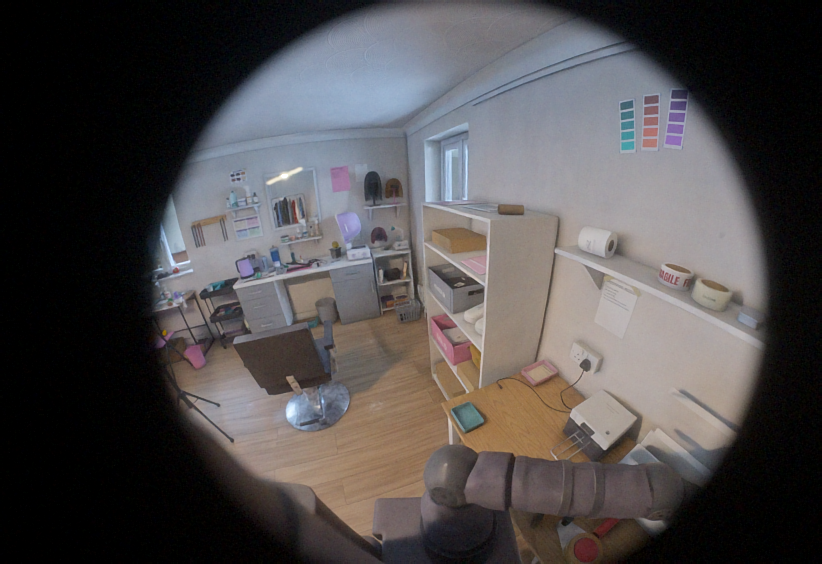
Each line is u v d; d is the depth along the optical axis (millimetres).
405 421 1759
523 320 1176
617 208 770
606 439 703
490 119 1273
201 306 2288
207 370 1985
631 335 817
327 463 1381
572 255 781
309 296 2967
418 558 361
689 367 619
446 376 1925
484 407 1041
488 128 1313
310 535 57
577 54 672
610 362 921
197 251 2065
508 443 875
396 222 3122
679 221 584
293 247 2642
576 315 1058
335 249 2695
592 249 767
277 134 1952
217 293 2063
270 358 1219
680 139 504
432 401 1948
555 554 503
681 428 644
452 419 983
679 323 641
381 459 1459
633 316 799
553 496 301
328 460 1402
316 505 218
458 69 1074
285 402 1801
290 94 1105
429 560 358
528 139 1065
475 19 619
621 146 682
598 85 666
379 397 1960
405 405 1900
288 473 1261
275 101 1146
